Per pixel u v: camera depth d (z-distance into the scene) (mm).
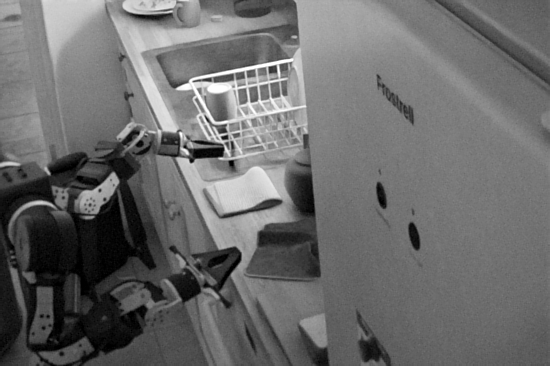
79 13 4050
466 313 865
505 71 803
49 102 4330
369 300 1135
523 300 752
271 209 2548
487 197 786
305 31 1195
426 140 889
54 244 1920
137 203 4342
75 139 4189
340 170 1156
